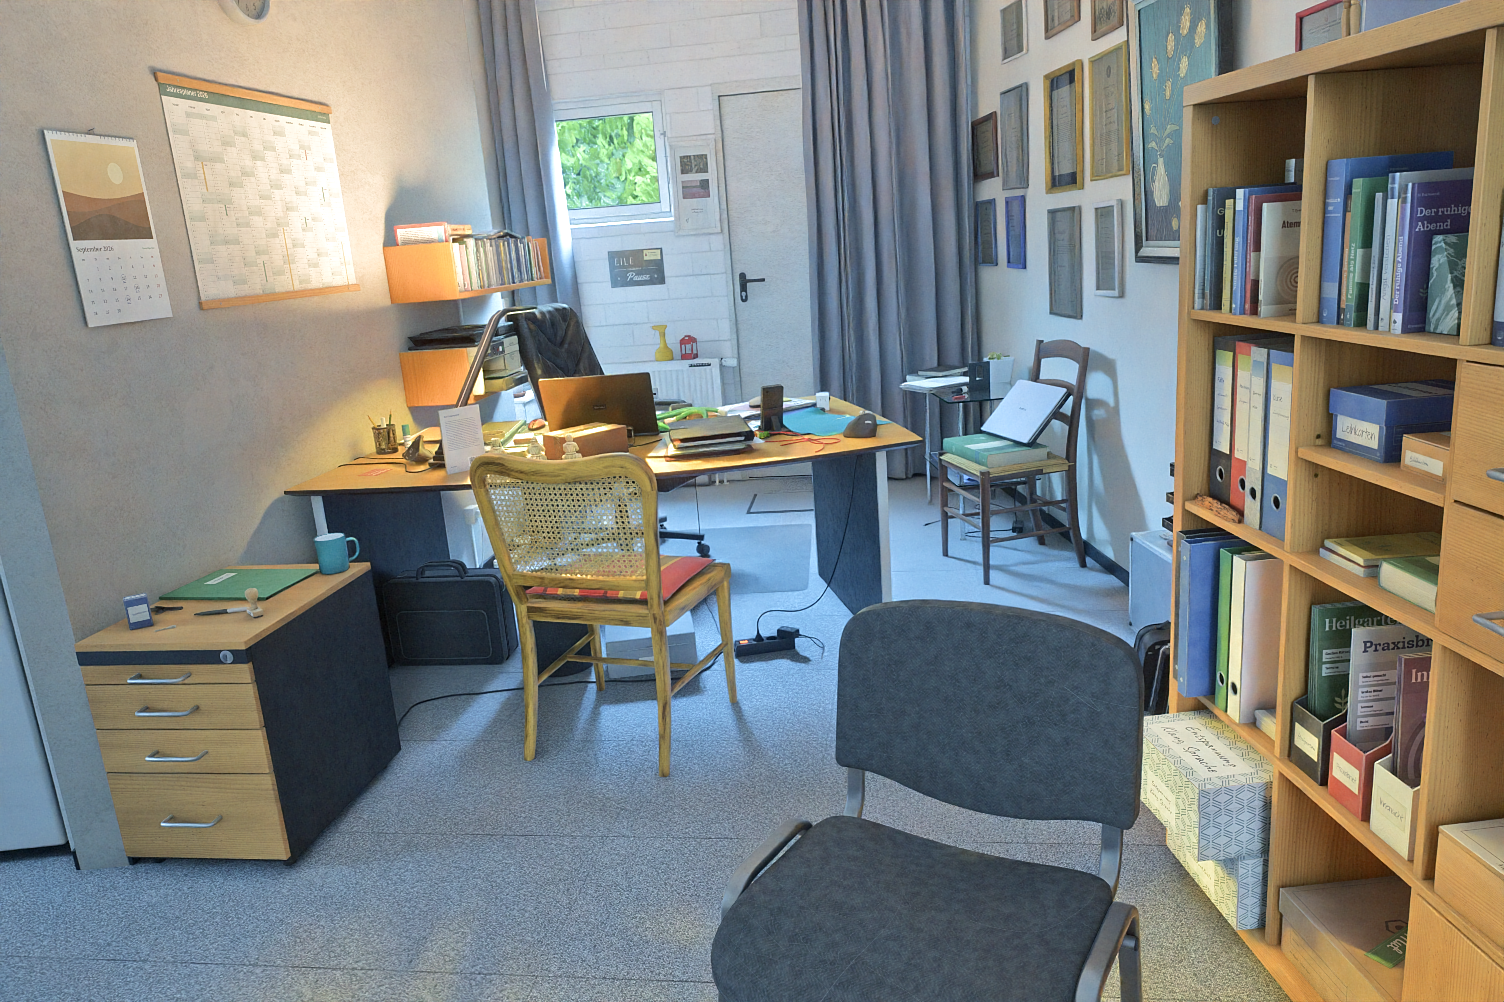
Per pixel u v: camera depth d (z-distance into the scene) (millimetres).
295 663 2564
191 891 2491
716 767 2887
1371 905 1821
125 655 2427
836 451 3231
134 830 2549
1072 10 4071
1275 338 1923
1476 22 1231
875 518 3499
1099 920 1408
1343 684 1762
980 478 4060
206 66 3017
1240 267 1824
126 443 2661
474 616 3676
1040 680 1580
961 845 2442
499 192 5895
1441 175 1448
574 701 3375
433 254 3959
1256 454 1854
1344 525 1739
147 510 2725
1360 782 1626
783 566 4579
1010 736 1614
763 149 5784
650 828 2611
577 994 2050
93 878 2576
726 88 5711
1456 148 1606
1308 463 1709
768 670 3501
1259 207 1781
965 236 5560
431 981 2118
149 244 2754
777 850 1608
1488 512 1296
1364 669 1654
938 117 5419
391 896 2412
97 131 2603
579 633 3564
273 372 3280
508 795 2821
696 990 2036
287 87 3409
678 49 5705
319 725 2656
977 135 5457
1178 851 2191
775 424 3574
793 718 3143
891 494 5659
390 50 4100
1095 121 3941
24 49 2396
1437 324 1430
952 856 1611
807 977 1383
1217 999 1913
